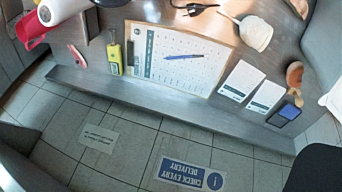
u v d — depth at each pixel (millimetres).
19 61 425
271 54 274
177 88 497
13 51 368
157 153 430
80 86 515
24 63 460
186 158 428
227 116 502
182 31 329
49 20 142
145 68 469
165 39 362
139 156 418
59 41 358
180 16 300
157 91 535
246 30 217
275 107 397
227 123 483
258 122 488
